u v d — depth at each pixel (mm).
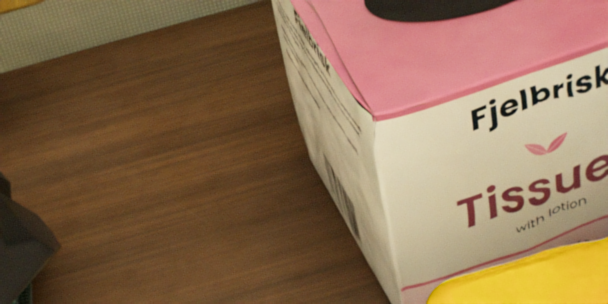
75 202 544
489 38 430
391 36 440
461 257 451
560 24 431
